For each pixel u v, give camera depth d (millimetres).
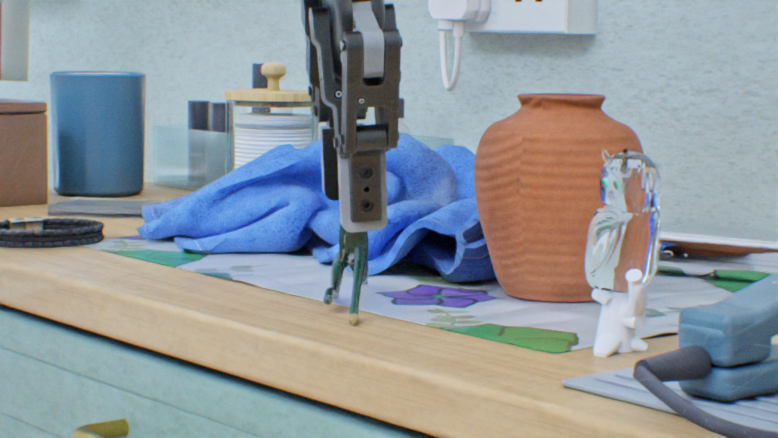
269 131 1190
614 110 1244
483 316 805
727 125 1162
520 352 722
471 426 655
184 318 816
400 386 688
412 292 874
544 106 842
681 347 623
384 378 696
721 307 623
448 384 665
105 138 1323
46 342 940
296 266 957
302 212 990
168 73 1730
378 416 701
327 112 823
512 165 829
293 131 1195
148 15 1754
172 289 878
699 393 619
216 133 1405
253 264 969
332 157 829
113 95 1321
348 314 810
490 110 1350
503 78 1336
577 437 609
